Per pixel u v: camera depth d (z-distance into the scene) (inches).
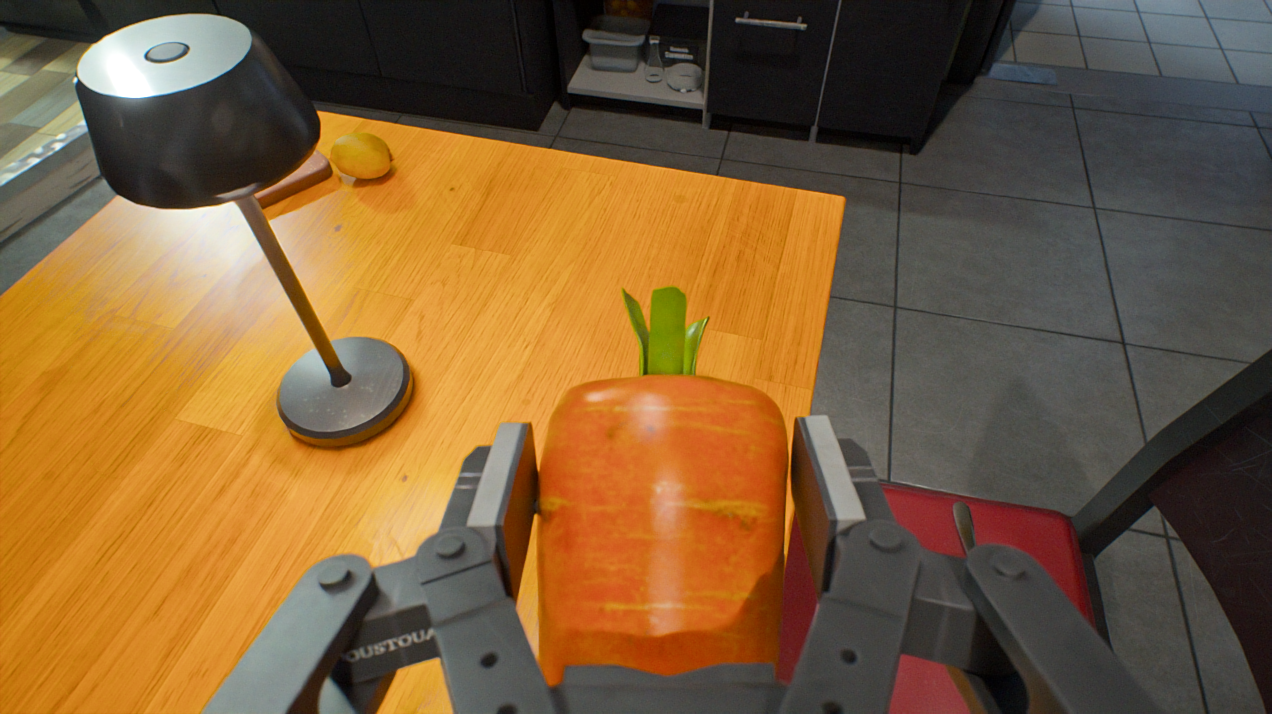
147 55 14.28
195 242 27.42
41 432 22.16
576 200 28.77
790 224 27.75
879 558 4.92
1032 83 87.89
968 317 64.57
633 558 5.87
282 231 27.77
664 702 4.08
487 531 5.43
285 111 14.97
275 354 23.98
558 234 27.53
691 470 5.98
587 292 25.61
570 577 6.11
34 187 73.16
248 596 18.91
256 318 24.98
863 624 4.21
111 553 19.70
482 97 81.04
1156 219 72.36
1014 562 4.77
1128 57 91.23
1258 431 25.05
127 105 13.40
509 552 5.62
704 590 5.84
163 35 14.76
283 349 24.11
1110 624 47.72
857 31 70.24
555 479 6.42
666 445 6.02
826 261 26.46
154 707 17.28
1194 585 49.30
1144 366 60.93
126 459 21.53
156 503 20.62
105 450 21.73
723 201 28.64
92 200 75.81
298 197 29.03
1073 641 4.30
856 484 5.90
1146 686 45.36
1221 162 77.86
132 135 13.68
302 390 22.08
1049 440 56.51
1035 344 62.53
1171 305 65.18
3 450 21.77
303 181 29.03
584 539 6.04
